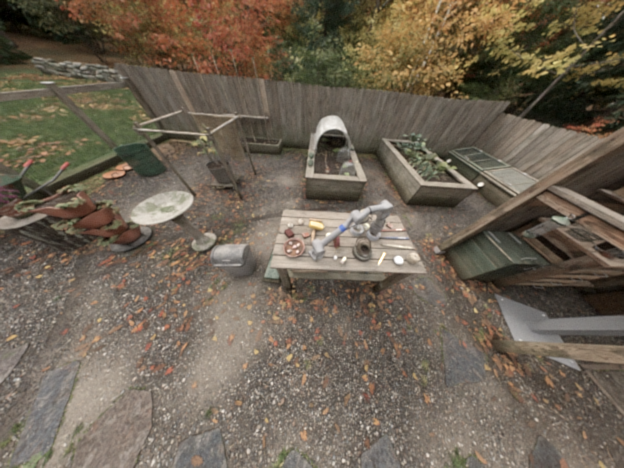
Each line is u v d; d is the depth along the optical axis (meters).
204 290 1.535
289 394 1.098
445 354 1.316
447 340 1.388
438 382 1.197
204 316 1.384
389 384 1.171
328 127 2.881
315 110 3.522
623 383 1.269
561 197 1.063
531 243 1.540
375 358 1.271
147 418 0.977
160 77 3.094
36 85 7.149
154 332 1.280
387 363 1.253
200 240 1.785
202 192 2.614
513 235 1.583
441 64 3.778
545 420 1.100
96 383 1.064
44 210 1.243
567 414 1.128
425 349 1.336
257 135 3.993
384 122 3.704
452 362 1.282
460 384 1.199
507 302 1.664
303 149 4.238
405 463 0.936
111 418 0.967
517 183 2.828
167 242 1.887
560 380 1.260
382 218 0.926
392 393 1.137
